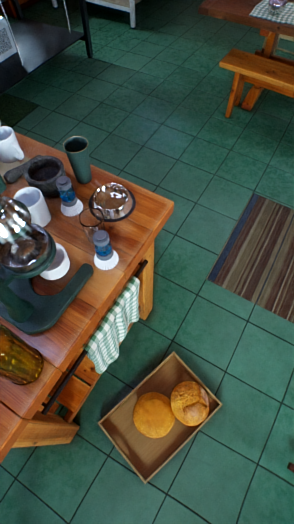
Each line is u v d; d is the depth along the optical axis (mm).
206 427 1436
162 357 1602
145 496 1293
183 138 2465
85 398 1367
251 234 1984
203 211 2089
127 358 1600
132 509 1268
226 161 2331
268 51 2398
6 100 2758
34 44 2856
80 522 1246
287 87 2125
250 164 2314
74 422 1440
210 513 1259
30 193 889
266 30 1973
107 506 1273
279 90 2292
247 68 2200
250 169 2288
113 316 903
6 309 760
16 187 997
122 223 922
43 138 2476
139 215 938
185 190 2186
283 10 2008
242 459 1363
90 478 1329
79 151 876
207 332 1667
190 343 1638
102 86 2849
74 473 1338
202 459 1367
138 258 890
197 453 1380
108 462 1363
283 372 1559
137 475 1337
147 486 1313
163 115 2616
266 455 1368
